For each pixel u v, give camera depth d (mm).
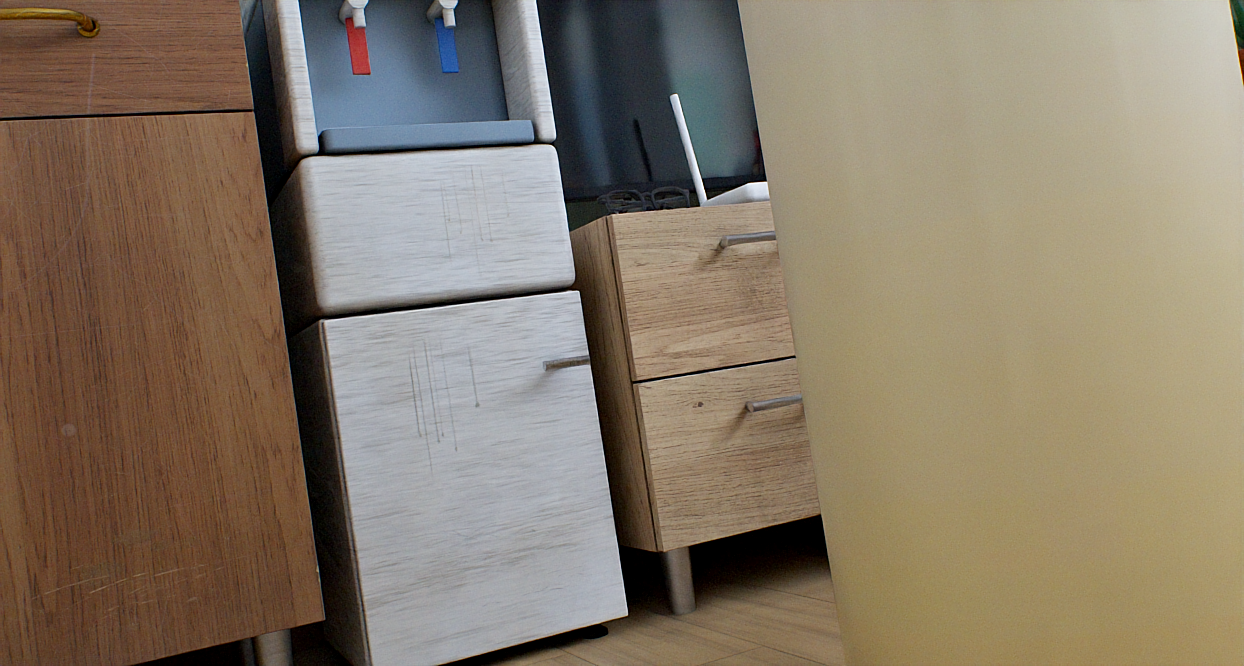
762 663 1113
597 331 1407
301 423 1421
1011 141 711
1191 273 711
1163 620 694
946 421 735
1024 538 713
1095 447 700
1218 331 714
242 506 1132
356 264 1229
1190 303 709
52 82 1097
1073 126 706
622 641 1290
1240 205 741
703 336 1367
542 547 1288
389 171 1256
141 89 1131
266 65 1333
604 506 1326
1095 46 708
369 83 1359
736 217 1405
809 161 803
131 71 1129
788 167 831
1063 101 707
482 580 1253
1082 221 704
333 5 1350
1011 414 714
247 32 1459
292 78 1221
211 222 1147
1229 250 727
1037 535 710
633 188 1619
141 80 1132
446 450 1251
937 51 726
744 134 1711
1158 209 708
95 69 1115
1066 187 705
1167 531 696
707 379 1364
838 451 817
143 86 1133
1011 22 712
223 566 1118
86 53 1113
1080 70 707
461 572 1244
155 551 1093
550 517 1295
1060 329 705
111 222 1107
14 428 1052
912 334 746
